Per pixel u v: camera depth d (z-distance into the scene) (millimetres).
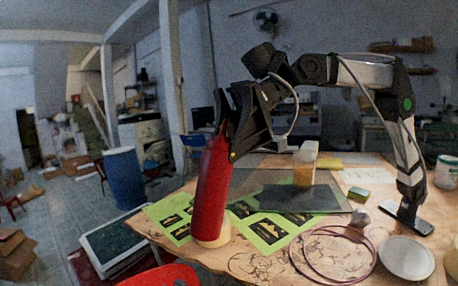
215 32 3070
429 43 1121
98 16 2890
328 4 1897
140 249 652
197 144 2339
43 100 3585
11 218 1377
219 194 259
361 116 1865
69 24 2720
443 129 529
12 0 1158
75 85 5338
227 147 266
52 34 2617
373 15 1582
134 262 600
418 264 171
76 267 521
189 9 3230
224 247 412
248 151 272
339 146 1998
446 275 121
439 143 529
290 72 302
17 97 3483
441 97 1279
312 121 1786
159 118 3418
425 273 145
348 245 330
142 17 3179
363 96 1894
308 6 2071
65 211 1786
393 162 719
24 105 3739
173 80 2631
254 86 235
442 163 373
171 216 573
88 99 5178
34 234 1207
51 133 4689
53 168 3313
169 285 455
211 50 3172
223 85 3270
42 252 995
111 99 4302
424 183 258
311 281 266
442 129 533
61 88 3869
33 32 2206
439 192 358
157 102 4378
